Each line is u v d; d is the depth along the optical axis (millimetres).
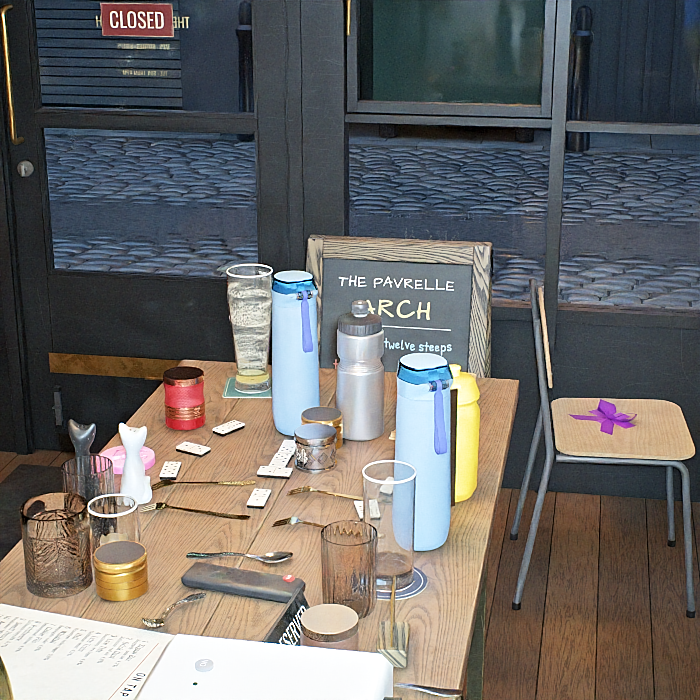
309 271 3718
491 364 4156
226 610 1600
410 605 1610
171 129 4120
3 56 4136
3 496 4220
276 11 3940
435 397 1655
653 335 4034
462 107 3932
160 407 2214
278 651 1332
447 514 1729
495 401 2236
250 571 1654
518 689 3220
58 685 1450
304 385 2063
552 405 3729
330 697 1257
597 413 3672
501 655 3361
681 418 3638
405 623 1528
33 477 4353
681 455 3405
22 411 4483
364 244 3682
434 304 3675
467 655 1541
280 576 1642
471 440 1846
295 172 4049
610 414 3633
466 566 1701
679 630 3470
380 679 1295
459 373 1840
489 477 1953
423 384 1649
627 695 3195
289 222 4115
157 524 1813
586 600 3616
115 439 2088
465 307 3661
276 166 4091
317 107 3979
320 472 1965
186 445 2045
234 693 1263
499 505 4164
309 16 3898
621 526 4027
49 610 1601
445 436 1667
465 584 1657
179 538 1775
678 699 3179
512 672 3289
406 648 1481
